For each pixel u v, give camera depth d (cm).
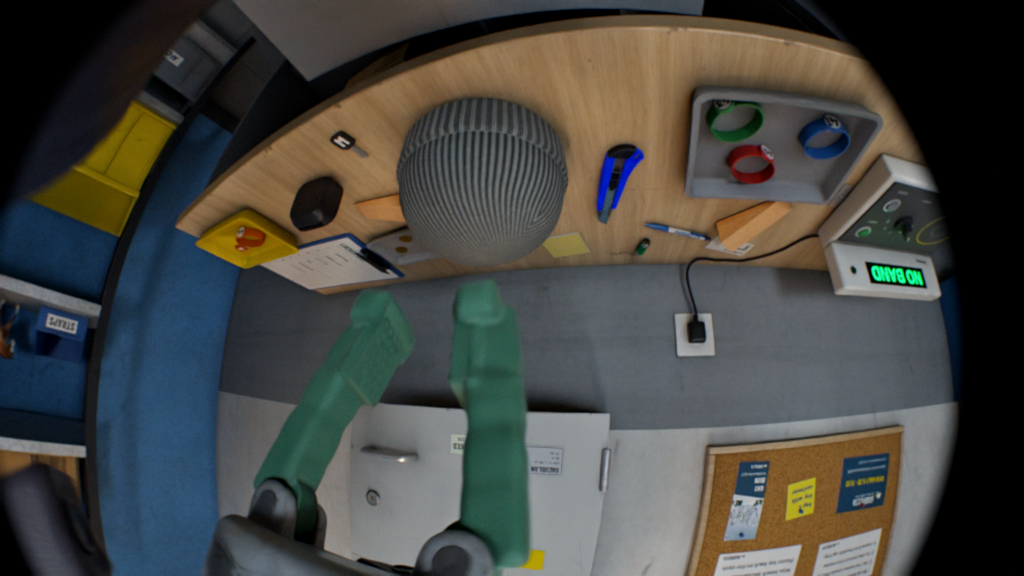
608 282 64.0
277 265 70.1
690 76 18.7
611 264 63.8
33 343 37.3
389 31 24.6
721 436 49.7
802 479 38.3
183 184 87.3
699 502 48.7
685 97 21.5
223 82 79.3
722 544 43.0
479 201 27.8
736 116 20.7
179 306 94.7
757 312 50.1
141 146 45.0
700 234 45.3
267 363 99.9
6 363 27.8
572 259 64.0
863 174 17.3
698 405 52.8
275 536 7.1
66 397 48.6
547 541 43.0
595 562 53.9
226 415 107.5
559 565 41.4
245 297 115.0
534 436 47.1
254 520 8.2
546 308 68.1
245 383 104.1
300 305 97.8
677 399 54.7
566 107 27.3
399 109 29.0
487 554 6.7
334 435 11.6
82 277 53.7
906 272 20.1
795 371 44.5
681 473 51.6
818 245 36.0
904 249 19.8
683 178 34.1
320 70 29.1
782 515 38.6
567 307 66.4
